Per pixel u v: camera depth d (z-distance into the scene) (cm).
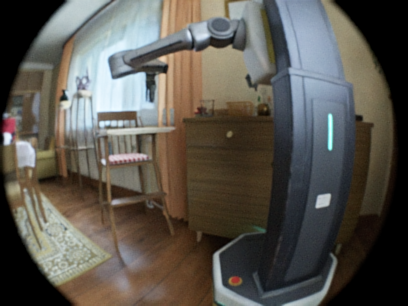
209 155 101.8
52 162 242.4
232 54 132.0
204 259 98.5
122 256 94.8
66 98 212.2
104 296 56.4
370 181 91.0
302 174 36.5
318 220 37.7
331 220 37.8
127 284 70.2
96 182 231.5
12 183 73.8
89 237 108.6
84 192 204.3
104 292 59.4
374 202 88.3
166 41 53.2
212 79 142.2
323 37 33.5
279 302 36.6
